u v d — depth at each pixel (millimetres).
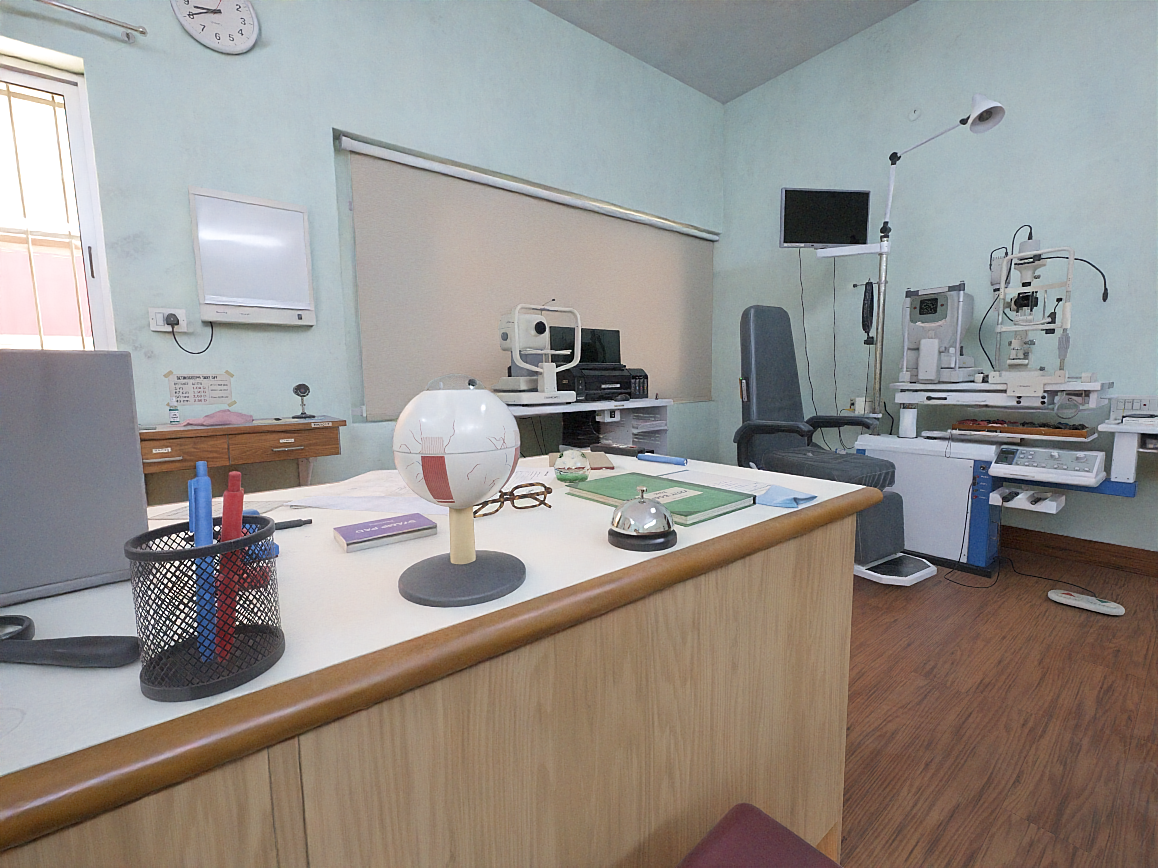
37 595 452
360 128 2266
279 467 2172
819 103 3249
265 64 2031
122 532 479
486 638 391
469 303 2730
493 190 2766
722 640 641
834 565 823
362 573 508
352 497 843
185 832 304
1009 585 2182
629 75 3214
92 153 1831
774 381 2626
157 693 305
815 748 832
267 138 2054
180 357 1937
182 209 1906
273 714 303
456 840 422
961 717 1352
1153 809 1060
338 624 402
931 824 1033
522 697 453
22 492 420
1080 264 2358
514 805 457
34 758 262
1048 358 2472
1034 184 2462
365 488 908
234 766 318
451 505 452
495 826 445
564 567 515
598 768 520
